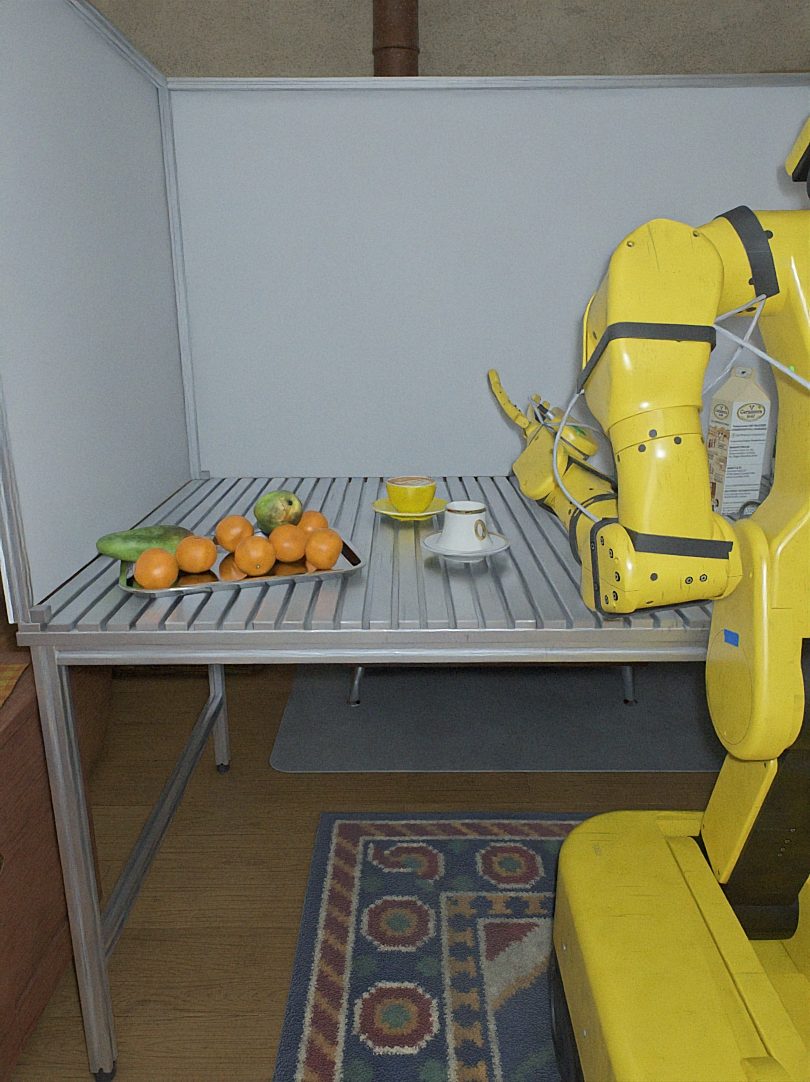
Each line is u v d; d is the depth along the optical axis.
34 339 1.046
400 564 1.204
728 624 0.890
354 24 2.429
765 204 1.673
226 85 1.589
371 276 1.709
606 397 0.781
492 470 1.829
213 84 1.589
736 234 0.771
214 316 1.731
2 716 1.133
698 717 2.246
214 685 1.936
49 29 1.103
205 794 1.910
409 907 1.538
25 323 1.022
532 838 1.737
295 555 1.196
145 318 1.499
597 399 0.814
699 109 1.622
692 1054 0.816
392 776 1.978
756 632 0.820
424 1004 1.327
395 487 1.441
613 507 0.928
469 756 2.055
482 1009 1.318
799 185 1.663
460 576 1.149
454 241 1.690
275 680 2.493
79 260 1.195
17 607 0.980
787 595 0.821
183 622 0.987
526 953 1.432
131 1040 1.274
